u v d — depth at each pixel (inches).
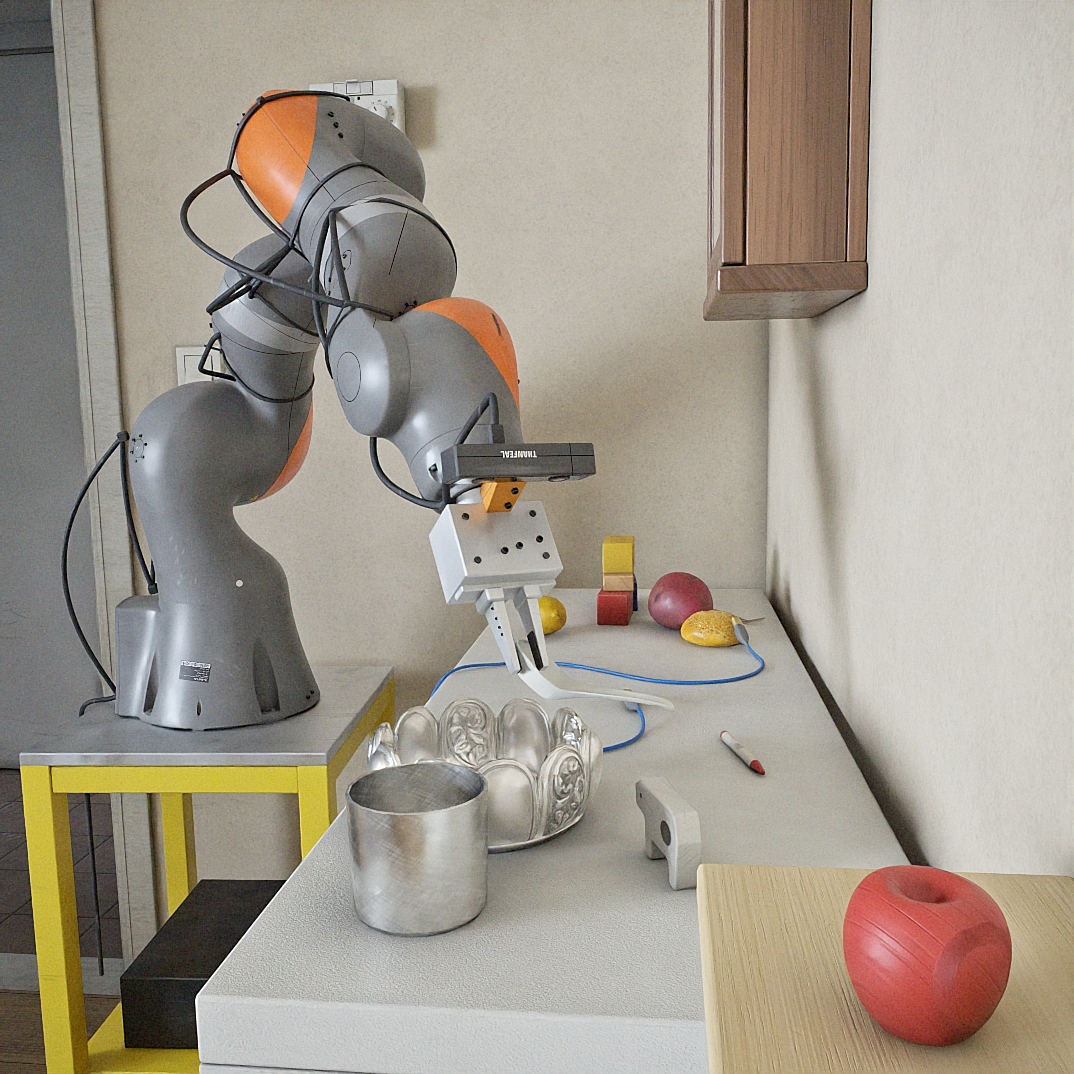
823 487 41.17
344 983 19.95
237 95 64.21
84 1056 51.75
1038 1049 10.92
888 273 29.21
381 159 44.81
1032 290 17.85
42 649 118.20
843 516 36.62
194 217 65.55
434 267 39.65
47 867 49.42
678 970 20.19
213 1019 19.61
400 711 68.27
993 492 19.99
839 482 37.43
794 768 31.16
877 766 30.94
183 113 64.76
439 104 62.83
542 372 64.22
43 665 118.44
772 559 60.47
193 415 50.84
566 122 62.09
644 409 63.78
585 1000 19.23
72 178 65.61
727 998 11.96
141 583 69.26
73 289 67.12
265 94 43.40
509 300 63.88
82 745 49.71
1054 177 16.83
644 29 60.87
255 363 49.25
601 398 64.00
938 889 11.38
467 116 62.73
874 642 31.32
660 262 62.51
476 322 35.88
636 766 31.59
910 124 26.57
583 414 64.27
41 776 48.82
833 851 25.38
